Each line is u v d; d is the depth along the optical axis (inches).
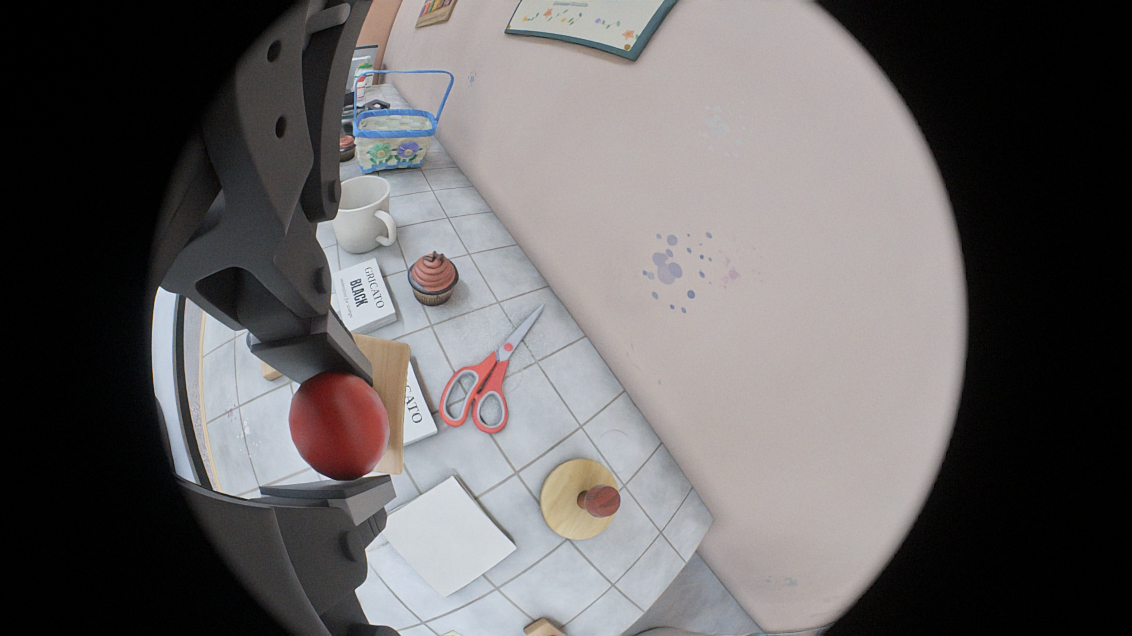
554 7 6.73
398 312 11.25
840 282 4.73
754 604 7.58
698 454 11.36
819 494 5.58
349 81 34.14
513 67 11.38
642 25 5.16
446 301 12.73
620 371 14.07
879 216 2.66
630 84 7.58
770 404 7.85
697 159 7.35
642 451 12.34
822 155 3.70
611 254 12.02
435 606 4.66
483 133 16.14
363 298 9.96
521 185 15.08
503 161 15.56
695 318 9.79
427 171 18.42
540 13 7.47
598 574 7.72
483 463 9.29
